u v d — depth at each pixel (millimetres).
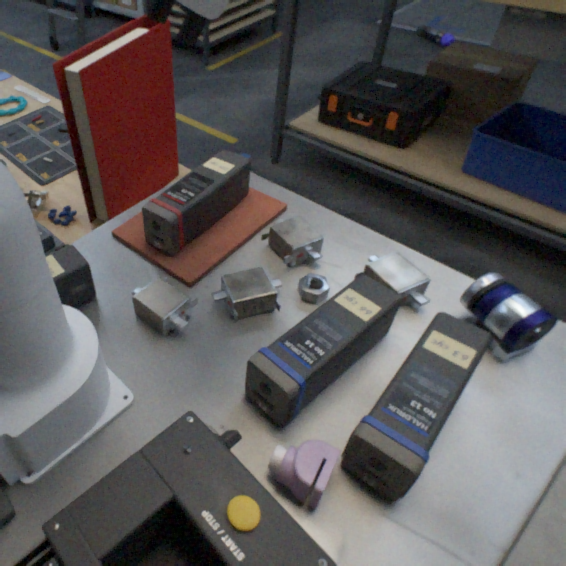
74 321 456
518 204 1636
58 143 1131
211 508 317
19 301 336
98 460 436
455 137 1956
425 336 425
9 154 1119
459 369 399
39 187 1014
